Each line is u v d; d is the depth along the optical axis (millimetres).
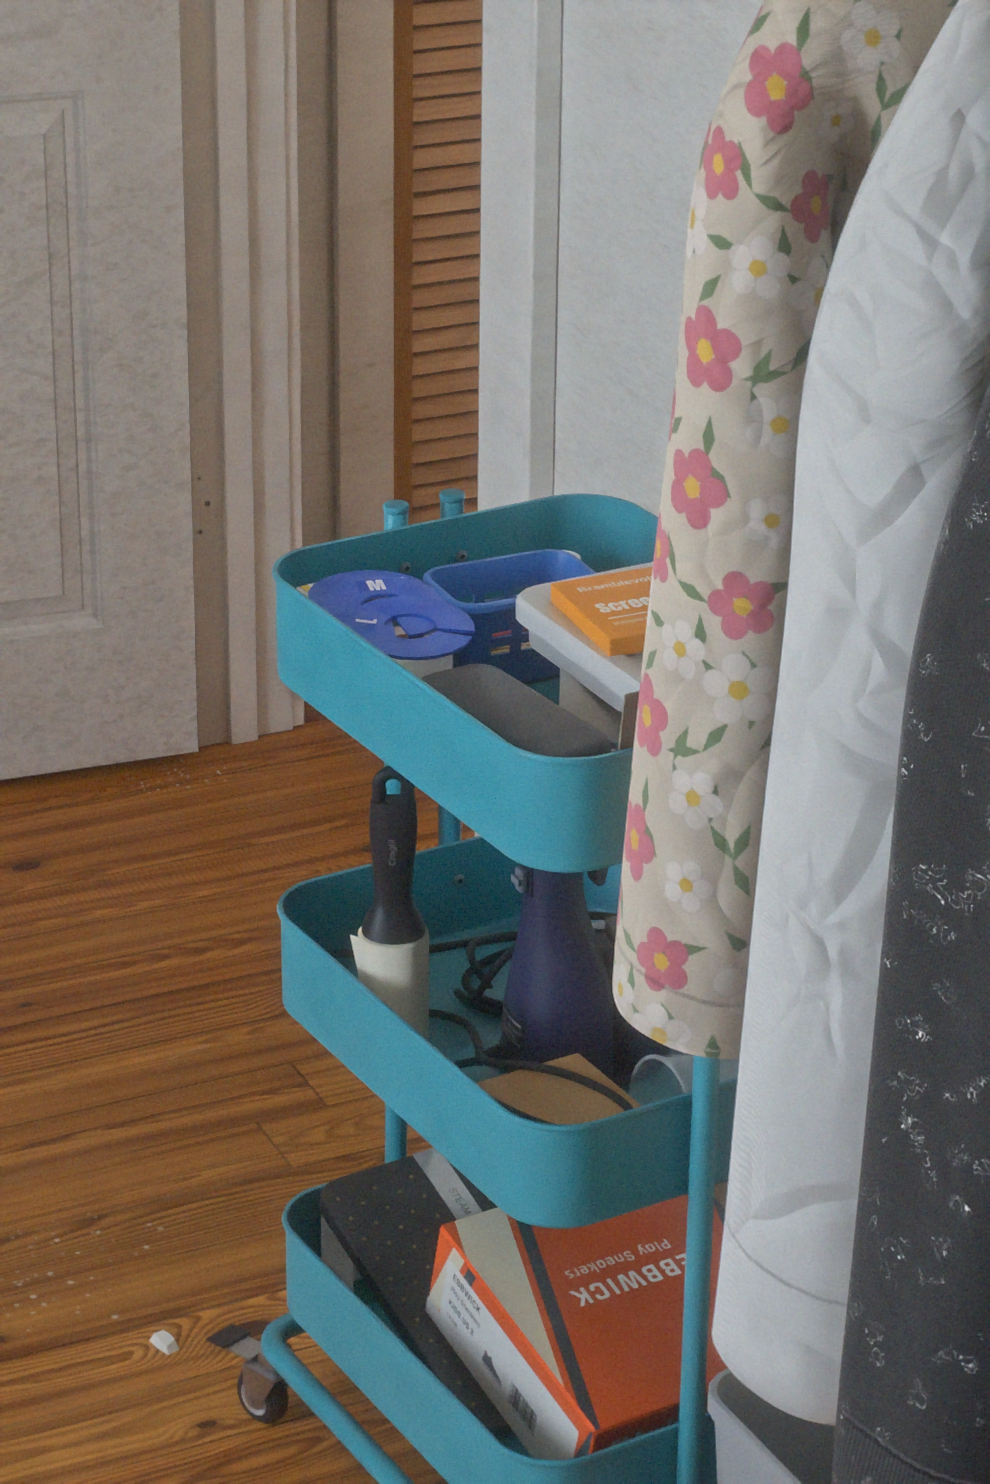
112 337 3812
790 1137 1488
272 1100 3394
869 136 1435
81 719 3982
